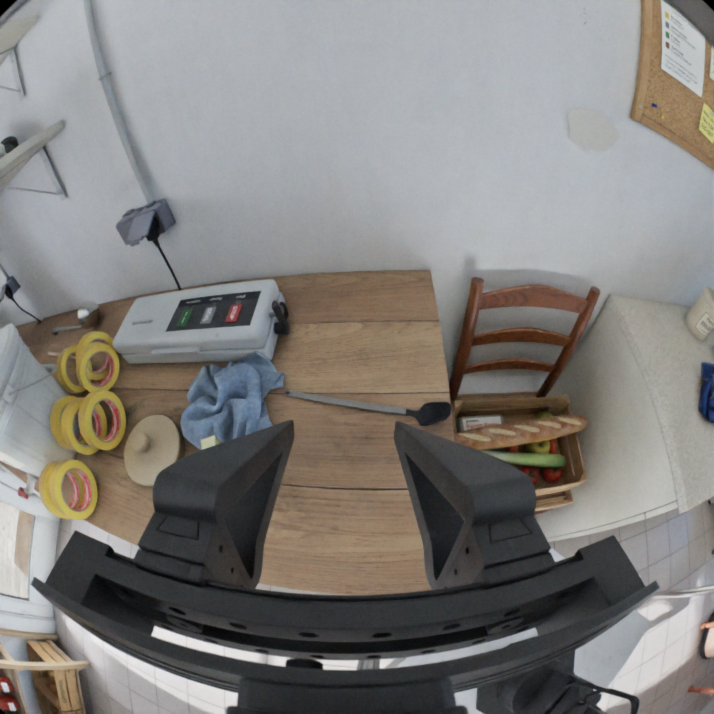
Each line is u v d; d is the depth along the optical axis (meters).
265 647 0.052
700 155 0.229
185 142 0.401
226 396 0.470
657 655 0.419
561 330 0.789
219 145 0.419
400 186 0.499
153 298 0.562
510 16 0.195
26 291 0.656
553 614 0.055
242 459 0.086
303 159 0.458
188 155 0.425
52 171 0.347
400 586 0.323
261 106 0.367
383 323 0.571
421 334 0.550
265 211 0.547
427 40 0.265
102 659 0.622
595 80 0.240
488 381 1.036
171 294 0.560
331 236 0.599
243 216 0.554
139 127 0.350
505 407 0.847
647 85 0.187
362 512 0.386
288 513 0.390
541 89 0.295
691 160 0.261
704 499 0.298
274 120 0.391
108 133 0.337
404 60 0.301
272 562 0.349
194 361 0.545
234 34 0.244
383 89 0.347
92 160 0.374
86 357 0.461
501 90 0.318
